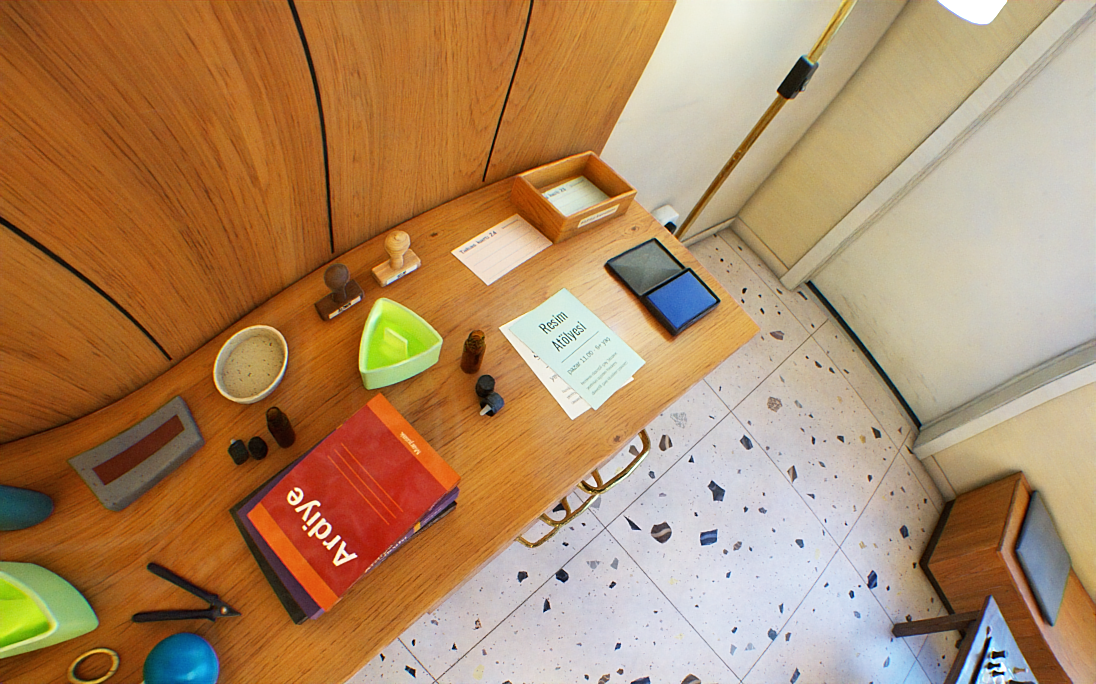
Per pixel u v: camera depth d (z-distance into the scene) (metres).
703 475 1.600
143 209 0.325
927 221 1.485
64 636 0.356
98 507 0.404
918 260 1.622
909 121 1.190
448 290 0.619
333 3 0.306
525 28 0.430
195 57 0.284
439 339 0.550
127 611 0.390
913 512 1.910
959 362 1.749
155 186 0.319
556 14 0.437
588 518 1.437
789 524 1.663
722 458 1.642
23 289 0.321
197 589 0.415
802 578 1.624
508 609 1.297
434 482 0.482
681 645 1.424
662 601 1.442
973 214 1.337
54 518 0.390
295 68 0.320
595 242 0.720
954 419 1.839
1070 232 1.179
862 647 1.639
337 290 0.521
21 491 0.370
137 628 0.389
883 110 1.219
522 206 0.682
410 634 1.197
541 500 0.586
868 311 1.951
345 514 0.445
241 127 0.327
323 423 0.524
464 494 0.559
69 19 0.254
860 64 1.163
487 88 0.487
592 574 1.397
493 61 0.449
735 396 1.732
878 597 1.722
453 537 0.542
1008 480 1.660
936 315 1.710
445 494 0.492
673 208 1.407
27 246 0.305
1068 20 0.928
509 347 0.625
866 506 1.814
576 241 0.709
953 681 1.181
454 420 0.577
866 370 2.041
